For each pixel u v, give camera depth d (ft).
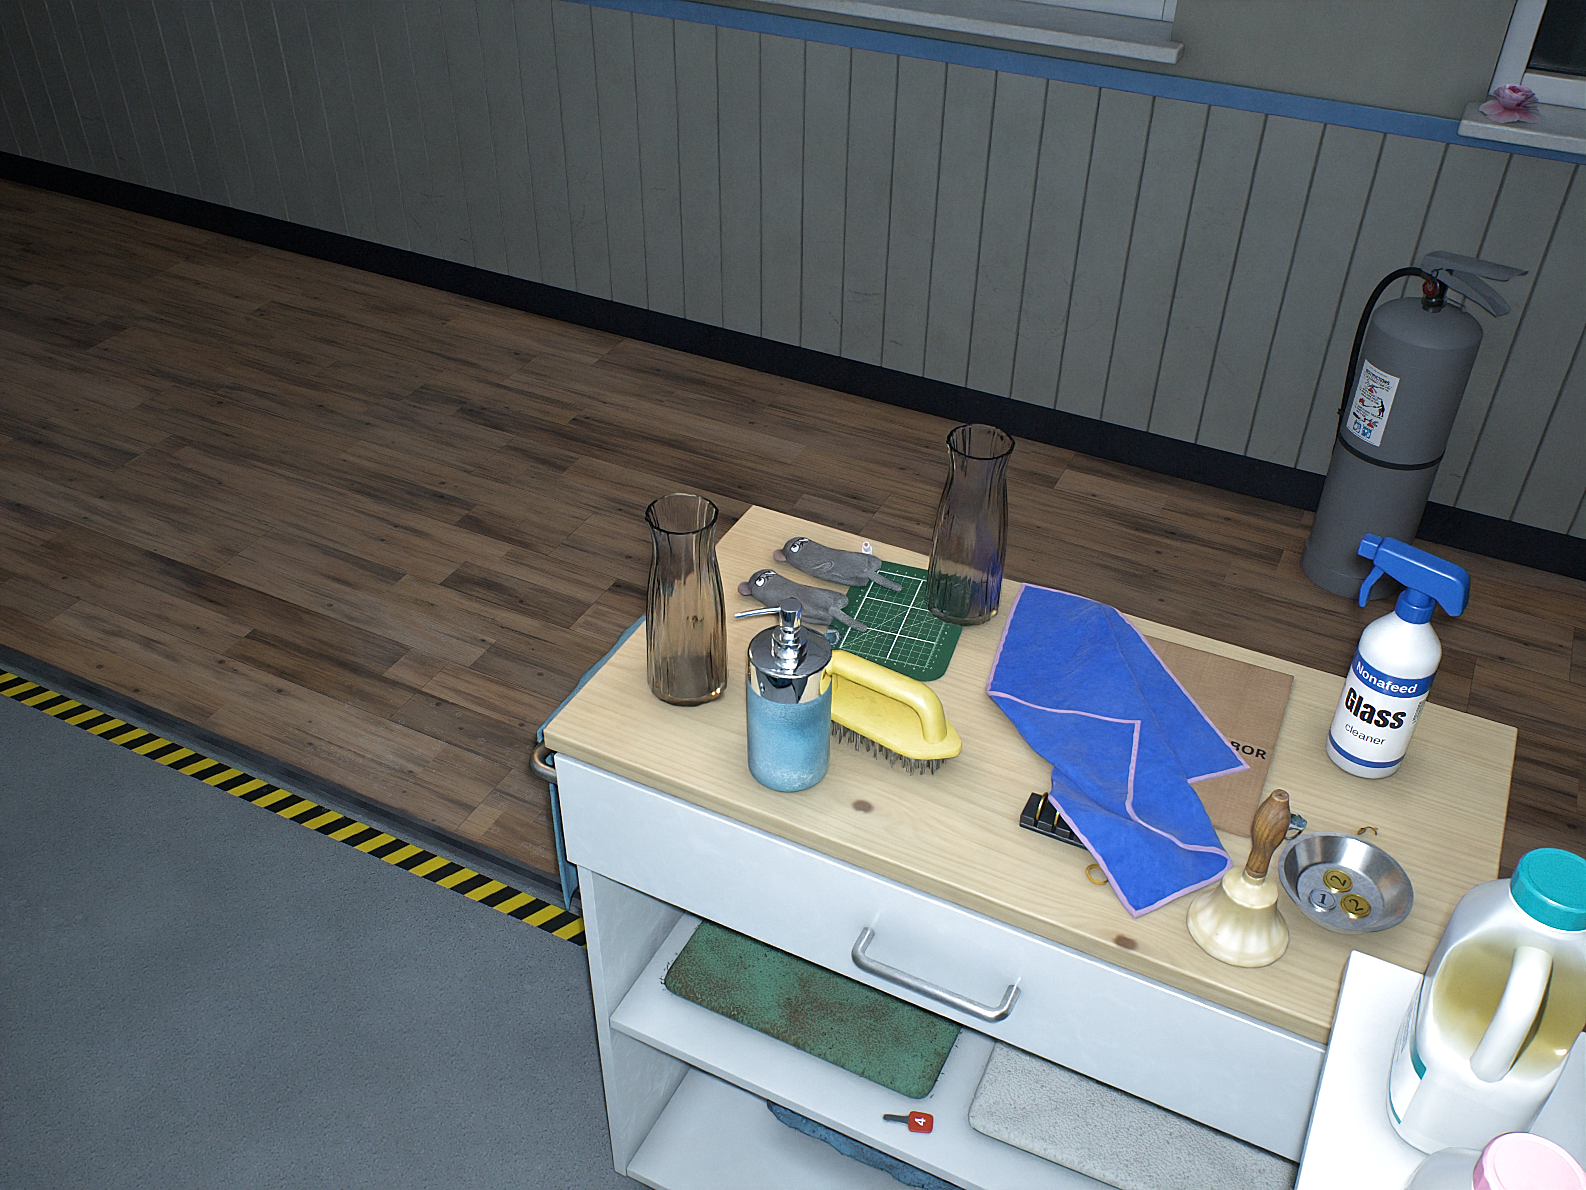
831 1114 5.073
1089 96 9.736
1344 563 9.733
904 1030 5.289
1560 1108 2.771
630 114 11.494
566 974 7.291
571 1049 6.939
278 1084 6.773
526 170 12.288
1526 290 9.152
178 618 9.563
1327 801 4.236
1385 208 9.266
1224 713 4.517
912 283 11.174
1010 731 4.464
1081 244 10.356
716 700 4.567
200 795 8.268
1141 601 9.804
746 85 10.876
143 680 9.062
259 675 9.110
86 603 9.682
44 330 12.816
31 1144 6.516
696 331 12.428
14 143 15.214
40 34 14.101
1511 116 8.432
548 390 12.039
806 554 5.072
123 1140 6.536
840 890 4.198
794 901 4.331
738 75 10.860
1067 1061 4.157
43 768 8.431
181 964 7.319
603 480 10.947
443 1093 6.742
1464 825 4.164
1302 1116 3.827
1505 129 8.377
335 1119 6.630
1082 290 10.552
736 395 12.000
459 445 11.331
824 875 4.193
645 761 4.344
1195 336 10.349
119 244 14.290
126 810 8.169
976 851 4.067
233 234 14.439
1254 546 10.332
